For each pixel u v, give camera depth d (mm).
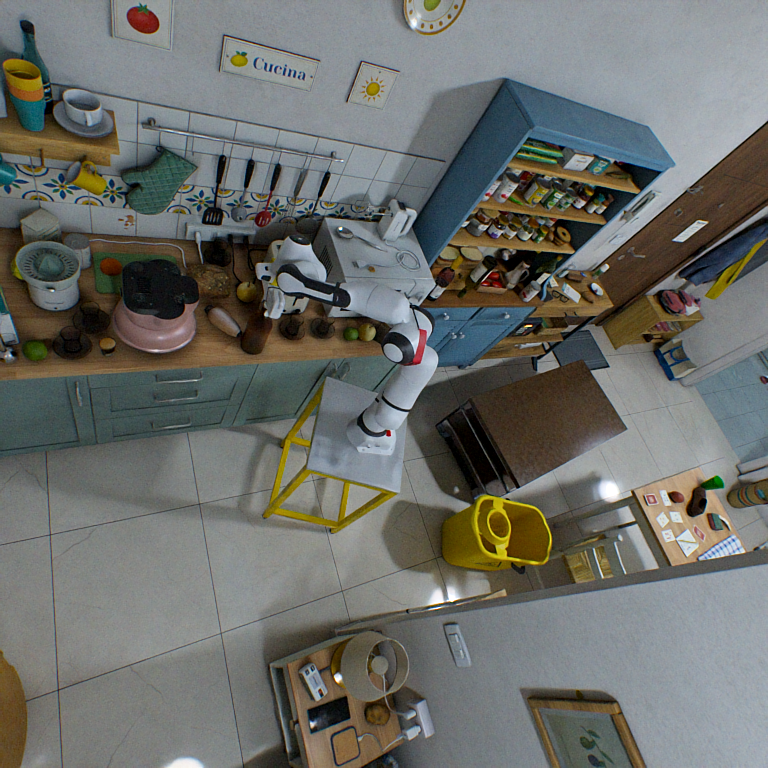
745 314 4364
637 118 2255
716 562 869
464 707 1447
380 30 1522
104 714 1849
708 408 4890
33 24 1195
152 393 1939
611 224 3057
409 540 2755
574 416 3228
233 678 2082
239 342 1915
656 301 4376
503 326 3071
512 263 2988
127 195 1690
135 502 2238
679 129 2425
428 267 2231
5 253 1676
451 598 2699
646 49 1915
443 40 1616
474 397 2904
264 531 2429
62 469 2173
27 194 1630
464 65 1724
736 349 4449
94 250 1829
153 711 1916
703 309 4661
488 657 1330
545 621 1138
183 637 2074
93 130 1385
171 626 2074
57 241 1711
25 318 1602
